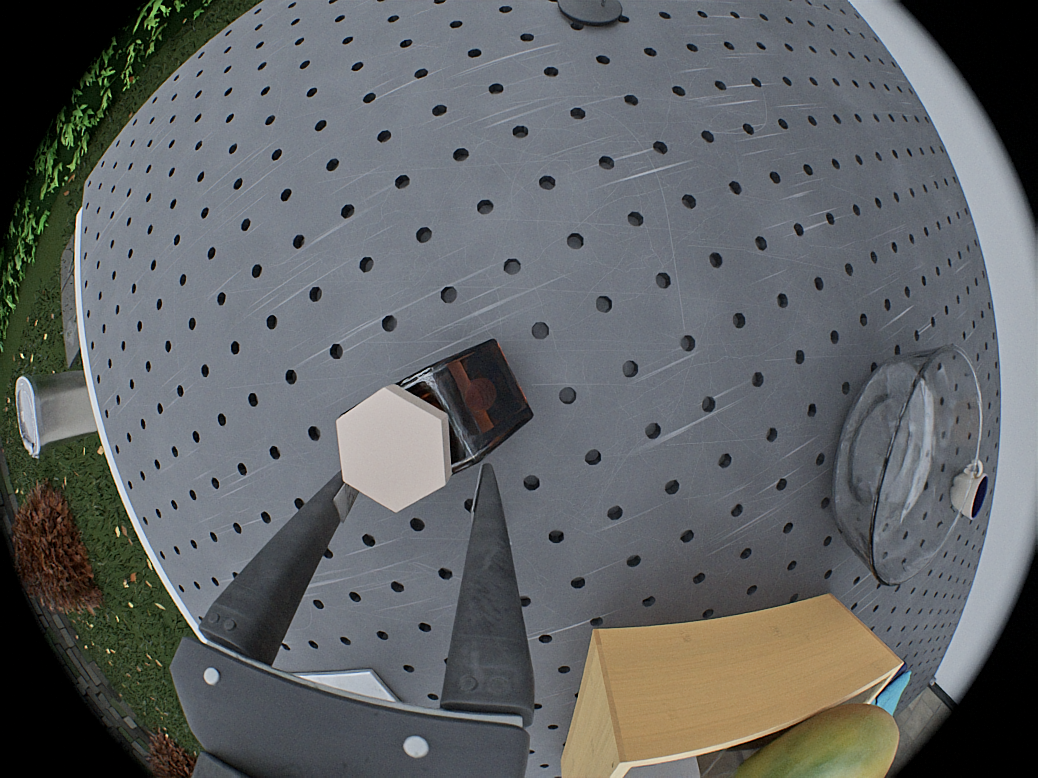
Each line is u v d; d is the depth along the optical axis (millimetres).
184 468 301
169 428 297
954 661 290
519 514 295
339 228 273
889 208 254
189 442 298
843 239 262
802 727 142
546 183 278
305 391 288
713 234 268
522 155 265
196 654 65
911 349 271
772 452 286
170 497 307
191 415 294
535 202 269
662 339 278
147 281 280
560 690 319
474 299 278
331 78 255
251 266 277
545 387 284
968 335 264
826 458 286
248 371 288
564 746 333
